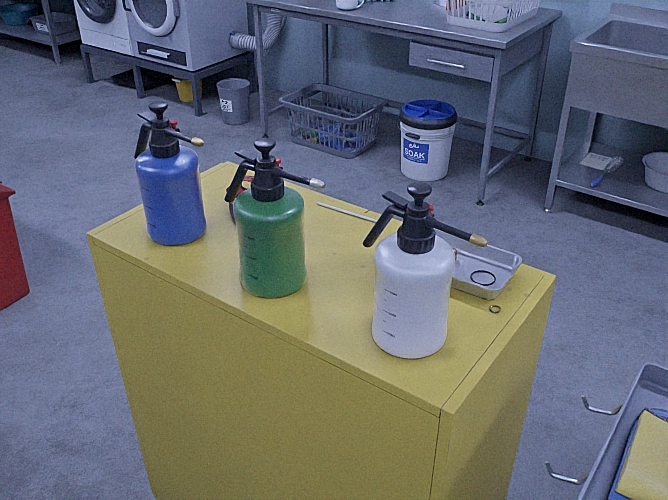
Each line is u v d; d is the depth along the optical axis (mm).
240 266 1258
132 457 2140
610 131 3652
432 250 1045
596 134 3707
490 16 3207
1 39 6279
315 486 1350
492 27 3119
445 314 1091
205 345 1355
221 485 1624
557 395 2360
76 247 3193
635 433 1083
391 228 1456
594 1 3394
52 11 6279
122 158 4023
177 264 1344
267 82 5031
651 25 3192
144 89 5003
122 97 4904
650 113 2892
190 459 1664
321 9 3518
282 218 1158
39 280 2966
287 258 1209
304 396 1223
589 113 3677
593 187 3256
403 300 1042
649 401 1194
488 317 1197
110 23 4703
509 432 1423
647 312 2749
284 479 1415
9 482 2054
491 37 3061
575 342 2597
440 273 1019
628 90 2905
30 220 3411
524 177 3781
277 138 4252
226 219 1492
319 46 4585
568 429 2227
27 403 2338
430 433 1056
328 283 1287
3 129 4425
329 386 1161
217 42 4512
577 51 2955
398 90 4364
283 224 1164
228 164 1734
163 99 4859
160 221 1369
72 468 2102
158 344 1480
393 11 3474
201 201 1407
